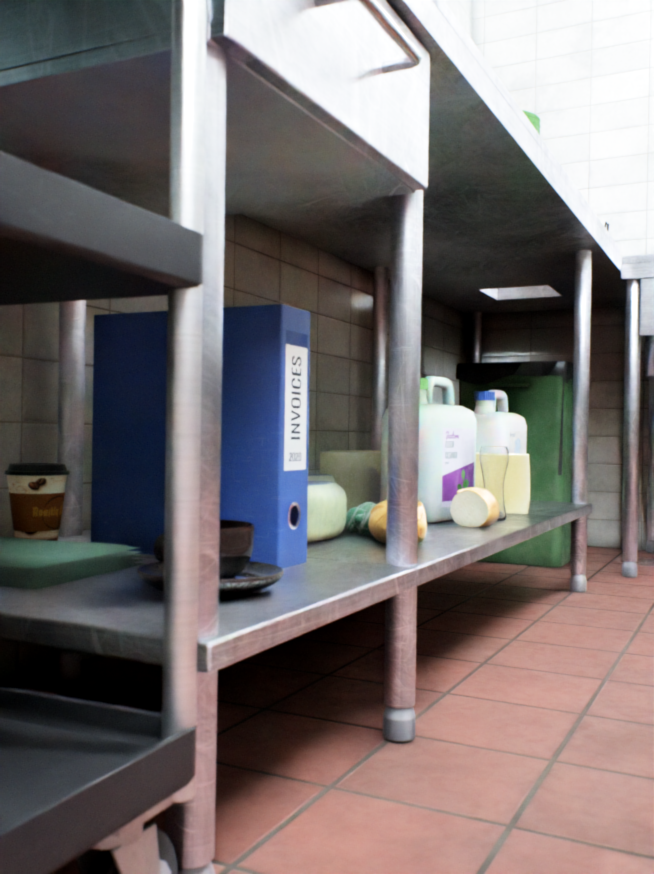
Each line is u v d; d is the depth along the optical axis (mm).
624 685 1375
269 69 732
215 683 700
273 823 867
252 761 1030
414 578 1072
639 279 2453
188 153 626
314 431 2229
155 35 699
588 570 2577
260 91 774
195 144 628
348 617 1855
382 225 1976
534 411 2634
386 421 1676
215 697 700
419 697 1293
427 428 1625
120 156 962
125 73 740
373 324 2466
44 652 1394
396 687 1096
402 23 993
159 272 586
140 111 826
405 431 1095
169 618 628
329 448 2309
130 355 1136
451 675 1415
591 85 3166
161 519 1113
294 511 1115
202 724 687
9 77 770
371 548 1254
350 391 2423
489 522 1553
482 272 2518
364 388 2508
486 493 1568
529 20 3269
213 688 696
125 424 1139
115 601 832
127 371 1138
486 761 1042
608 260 2326
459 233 2043
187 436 627
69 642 736
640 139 3090
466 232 2032
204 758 689
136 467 1131
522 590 2219
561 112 3214
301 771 1002
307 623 818
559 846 828
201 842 688
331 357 2312
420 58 914
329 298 2296
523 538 1571
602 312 3144
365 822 872
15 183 465
